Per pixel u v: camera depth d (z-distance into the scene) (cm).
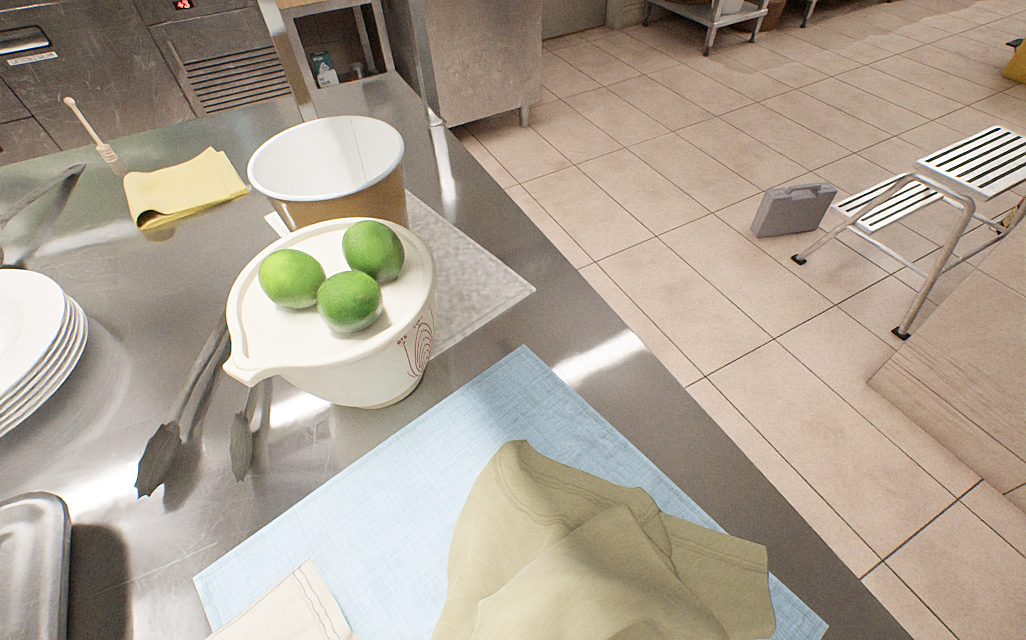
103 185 80.7
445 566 41.2
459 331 57.6
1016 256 107.0
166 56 186.6
